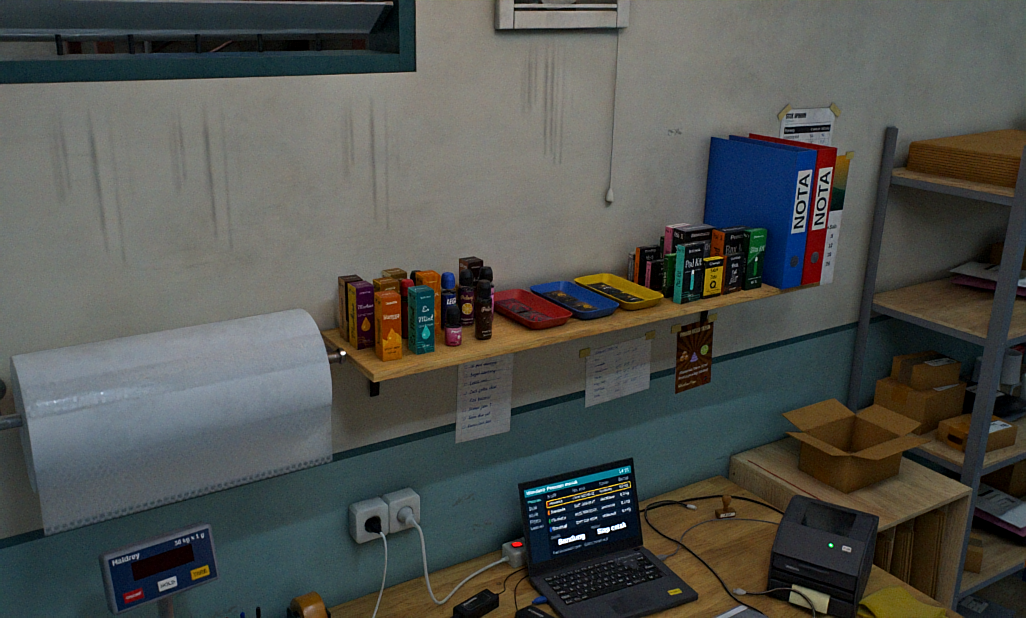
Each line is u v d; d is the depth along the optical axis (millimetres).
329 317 1909
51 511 1716
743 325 2593
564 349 2269
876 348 2955
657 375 2465
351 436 2013
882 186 2723
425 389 2083
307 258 1849
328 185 1831
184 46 3628
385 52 1876
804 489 2533
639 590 2147
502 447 2248
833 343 2831
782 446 2771
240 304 1801
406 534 2164
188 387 1527
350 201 1865
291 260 1832
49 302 1618
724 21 2260
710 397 2601
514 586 2183
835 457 2522
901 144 2745
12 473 1662
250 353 1592
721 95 2319
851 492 2522
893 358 2893
